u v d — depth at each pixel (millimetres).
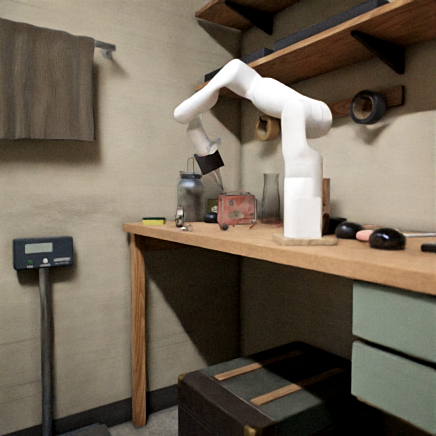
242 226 1511
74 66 1486
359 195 1471
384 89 1356
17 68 1384
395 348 679
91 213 1638
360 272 720
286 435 1077
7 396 1492
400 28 1155
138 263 1677
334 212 1568
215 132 1960
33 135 1422
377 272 691
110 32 1651
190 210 1720
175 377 1891
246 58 1594
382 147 1388
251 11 1758
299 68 1522
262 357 1470
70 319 1609
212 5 1726
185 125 1865
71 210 1593
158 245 1734
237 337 2089
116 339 1720
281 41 1423
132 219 1738
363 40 1190
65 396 1610
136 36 1714
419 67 1273
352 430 1245
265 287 1921
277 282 1850
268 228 1422
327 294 1608
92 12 1607
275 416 1078
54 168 1551
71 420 1624
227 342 2054
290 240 933
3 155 1452
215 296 2000
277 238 993
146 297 1790
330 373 1325
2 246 1462
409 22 1115
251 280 2008
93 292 1656
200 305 1953
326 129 970
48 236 1549
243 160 2035
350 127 1495
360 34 1181
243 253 1003
